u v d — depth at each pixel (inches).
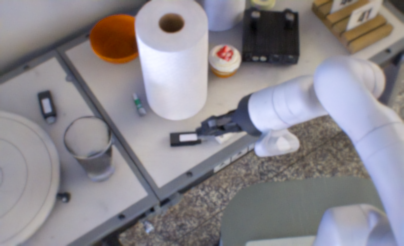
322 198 55.09
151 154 41.70
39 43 47.40
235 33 47.39
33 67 45.64
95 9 48.31
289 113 32.64
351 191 55.46
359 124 28.32
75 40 47.02
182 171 41.00
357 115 28.39
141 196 40.02
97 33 45.60
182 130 42.71
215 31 47.50
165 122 43.07
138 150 41.86
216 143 42.15
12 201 38.43
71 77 45.12
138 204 39.71
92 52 46.41
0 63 46.46
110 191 40.22
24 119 41.68
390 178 26.82
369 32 46.55
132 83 44.87
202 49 36.86
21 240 37.14
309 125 72.61
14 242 37.01
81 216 39.28
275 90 33.40
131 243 64.80
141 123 43.02
